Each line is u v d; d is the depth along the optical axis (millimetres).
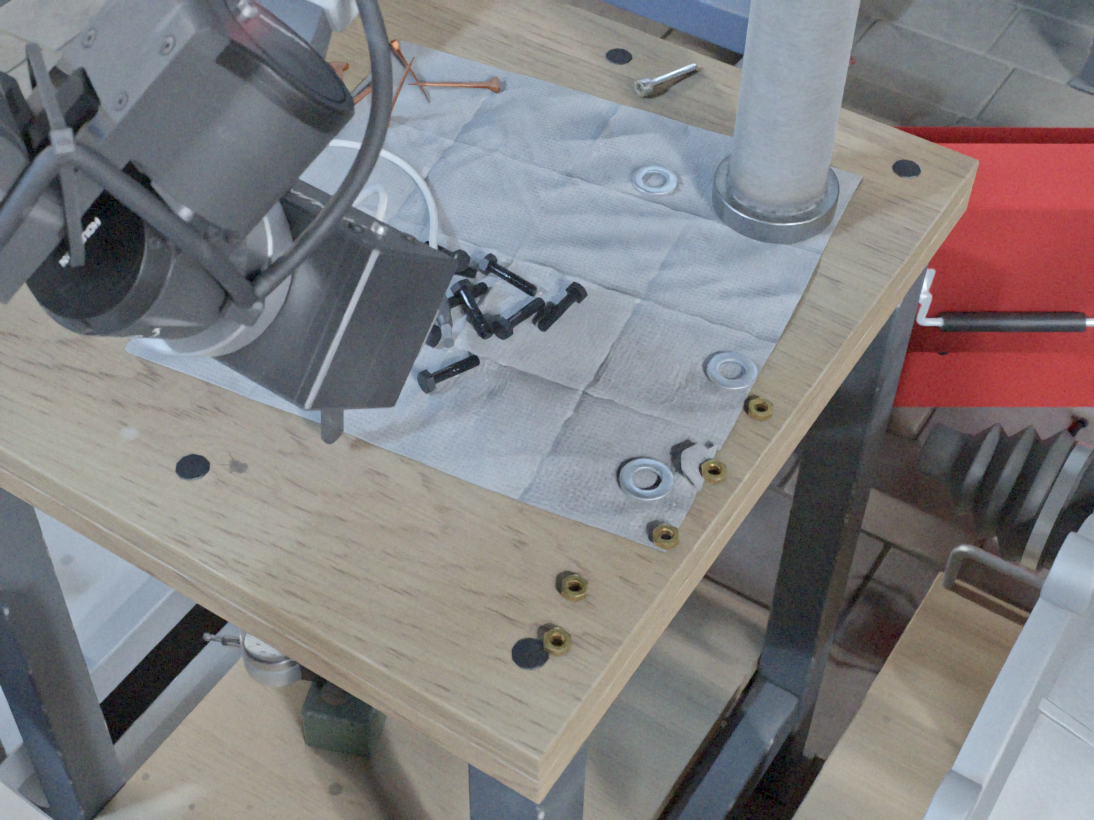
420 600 695
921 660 1263
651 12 1850
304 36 561
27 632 972
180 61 476
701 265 833
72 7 2046
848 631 1434
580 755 735
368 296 579
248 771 1156
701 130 909
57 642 1004
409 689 670
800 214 841
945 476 984
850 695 1393
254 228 568
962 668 1259
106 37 499
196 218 519
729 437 759
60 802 1129
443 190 870
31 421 759
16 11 2039
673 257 837
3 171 461
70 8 2045
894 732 1220
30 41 2000
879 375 971
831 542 1092
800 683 1215
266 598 695
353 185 549
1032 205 1290
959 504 974
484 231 849
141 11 491
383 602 694
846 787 1189
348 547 713
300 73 508
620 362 789
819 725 1373
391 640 681
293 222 580
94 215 522
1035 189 1297
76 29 2015
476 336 799
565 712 660
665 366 788
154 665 1402
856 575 1478
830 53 771
